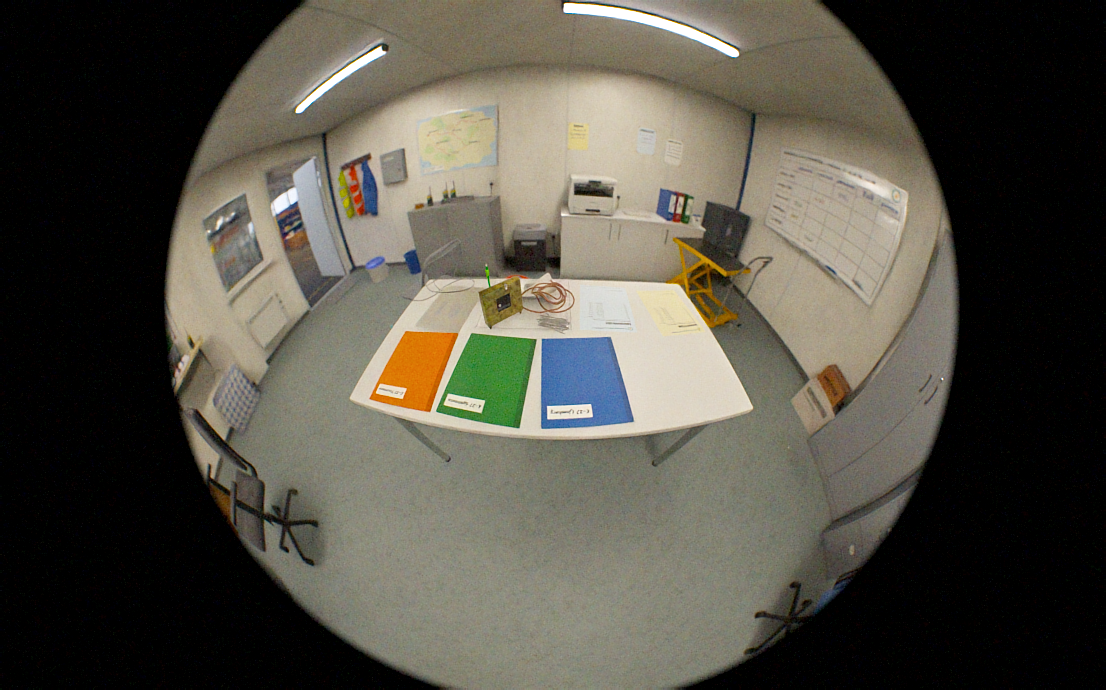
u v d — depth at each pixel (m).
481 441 1.094
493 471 0.961
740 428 1.081
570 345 0.725
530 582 0.493
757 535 0.478
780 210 1.548
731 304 2.237
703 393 0.569
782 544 0.338
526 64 1.432
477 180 2.214
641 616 0.293
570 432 0.497
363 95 1.051
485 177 2.200
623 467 0.997
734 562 0.403
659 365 0.664
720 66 0.830
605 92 1.637
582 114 1.803
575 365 0.660
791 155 1.167
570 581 0.505
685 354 0.698
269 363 1.054
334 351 1.444
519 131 1.909
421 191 2.221
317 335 1.561
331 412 0.988
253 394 0.621
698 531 0.632
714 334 1.833
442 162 2.031
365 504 0.608
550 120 1.846
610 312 0.872
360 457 0.826
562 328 0.788
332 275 2.647
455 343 0.715
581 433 0.495
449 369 0.627
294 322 1.552
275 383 0.930
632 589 0.440
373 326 1.772
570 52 1.192
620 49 1.047
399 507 0.677
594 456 1.057
